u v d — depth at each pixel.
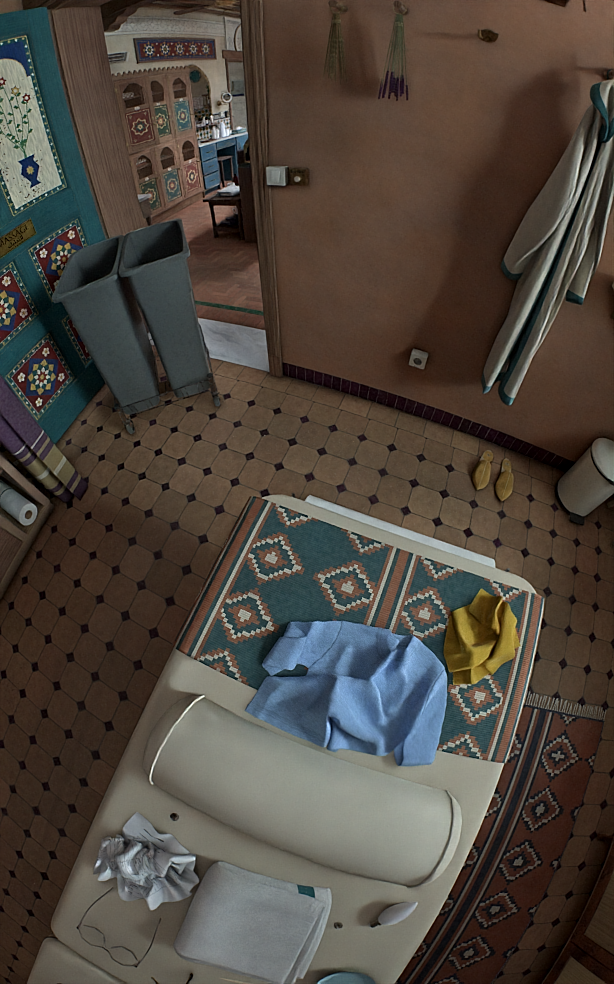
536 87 0.495
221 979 0.234
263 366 2.031
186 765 0.425
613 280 0.852
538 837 0.792
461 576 0.693
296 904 0.325
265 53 0.638
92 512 1.551
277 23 0.536
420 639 0.631
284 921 0.312
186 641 0.623
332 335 1.633
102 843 0.362
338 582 0.692
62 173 1.054
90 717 1.077
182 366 1.583
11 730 0.984
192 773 0.420
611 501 1.518
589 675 1.140
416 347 1.503
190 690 0.578
